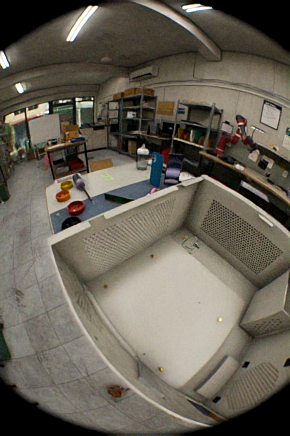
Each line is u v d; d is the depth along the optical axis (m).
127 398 0.246
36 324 0.544
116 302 0.219
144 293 0.240
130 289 0.244
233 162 1.492
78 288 0.150
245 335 0.158
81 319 0.078
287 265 0.168
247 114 1.208
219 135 1.798
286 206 0.939
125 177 0.674
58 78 1.883
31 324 0.524
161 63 1.589
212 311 0.208
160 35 0.616
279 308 0.103
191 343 0.159
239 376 0.064
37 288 0.781
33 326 0.519
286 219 1.287
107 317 0.193
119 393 0.261
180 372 0.112
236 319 0.184
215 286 0.253
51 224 0.379
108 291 0.235
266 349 0.078
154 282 0.260
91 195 0.524
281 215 1.400
